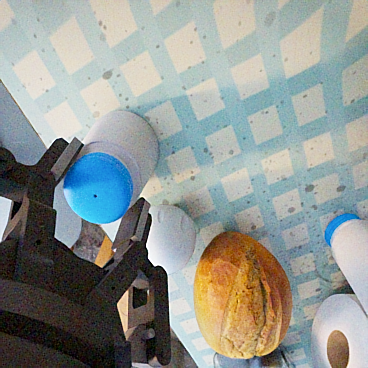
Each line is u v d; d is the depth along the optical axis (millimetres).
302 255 306
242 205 274
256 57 202
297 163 249
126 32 195
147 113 229
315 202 270
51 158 146
